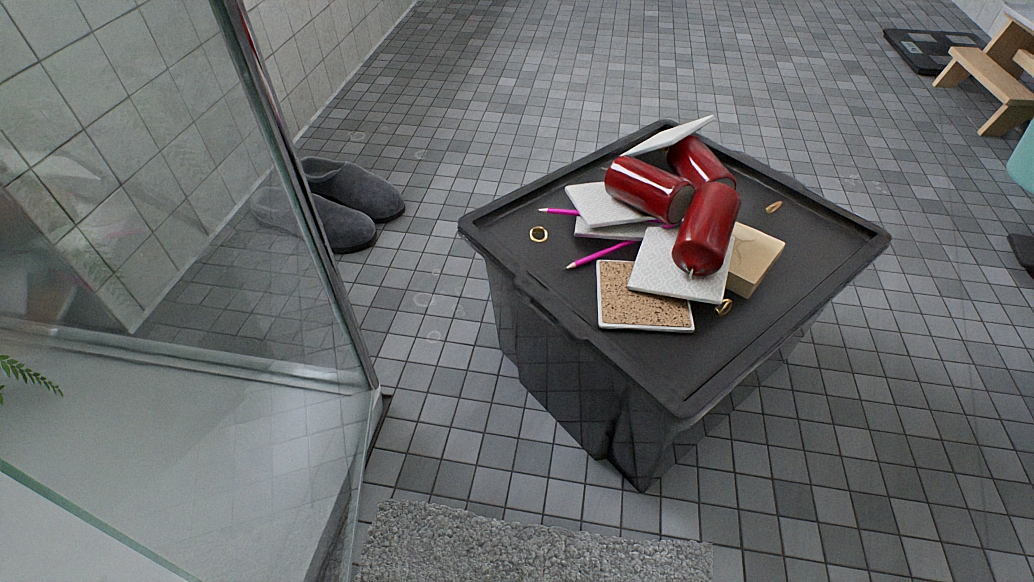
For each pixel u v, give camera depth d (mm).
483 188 1163
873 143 1287
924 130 1328
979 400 797
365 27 1585
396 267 996
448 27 1777
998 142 1291
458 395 807
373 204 1055
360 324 903
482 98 1439
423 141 1293
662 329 554
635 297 580
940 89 1480
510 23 1798
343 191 1077
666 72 1545
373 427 753
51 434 718
